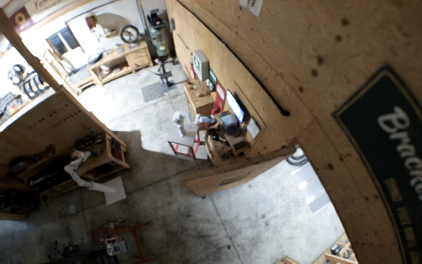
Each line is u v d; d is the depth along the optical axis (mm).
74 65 3482
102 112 3729
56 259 1965
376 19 308
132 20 3367
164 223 2652
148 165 3149
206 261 2368
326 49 602
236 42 1351
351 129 631
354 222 725
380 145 489
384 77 383
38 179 1939
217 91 2412
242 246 2507
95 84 4236
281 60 944
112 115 3689
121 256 2279
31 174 2135
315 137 923
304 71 806
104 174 2784
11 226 1965
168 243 2486
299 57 792
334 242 2444
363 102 520
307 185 3000
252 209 2828
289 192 2980
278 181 3085
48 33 2262
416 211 313
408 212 356
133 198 2822
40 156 1886
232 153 2344
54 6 1848
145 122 3615
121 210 2691
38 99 1300
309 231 2598
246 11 1002
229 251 2464
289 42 804
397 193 421
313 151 982
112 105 3839
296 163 3183
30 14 1551
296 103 986
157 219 2676
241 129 1968
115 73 4152
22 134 1400
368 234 612
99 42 3129
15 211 1831
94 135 2391
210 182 1305
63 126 1828
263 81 1245
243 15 1059
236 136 2093
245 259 2393
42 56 2328
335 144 776
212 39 1803
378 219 542
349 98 586
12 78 2140
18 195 2036
